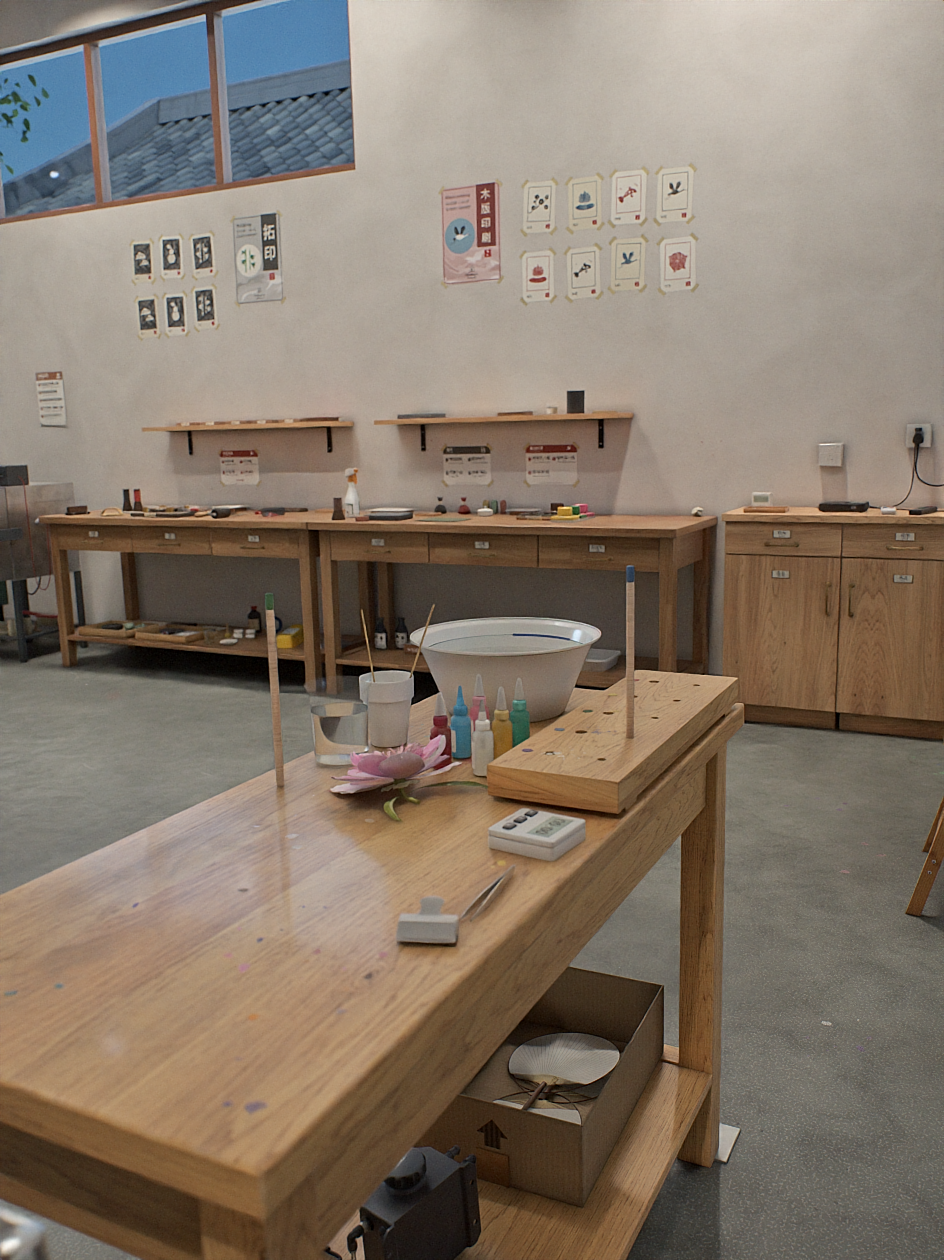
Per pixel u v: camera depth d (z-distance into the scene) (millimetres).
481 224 4891
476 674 1557
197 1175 668
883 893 2776
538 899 1005
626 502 4809
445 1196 1327
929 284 4115
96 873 1091
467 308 4994
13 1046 783
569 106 4618
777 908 2706
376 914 982
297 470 5580
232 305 5585
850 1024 2179
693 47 4351
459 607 5287
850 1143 1821
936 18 3955
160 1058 763
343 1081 731
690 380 4587
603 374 4755
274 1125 686
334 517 4892
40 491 5950
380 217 5114
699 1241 1611
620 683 1644
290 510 5464
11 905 1021
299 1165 678
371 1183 832
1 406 6469
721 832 1691
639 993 1793
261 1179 645
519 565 4484
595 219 4651
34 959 913
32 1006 838
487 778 1266
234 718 4653
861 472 4342
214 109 5505
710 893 1684
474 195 4882
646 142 4499
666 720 1432
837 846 3090
